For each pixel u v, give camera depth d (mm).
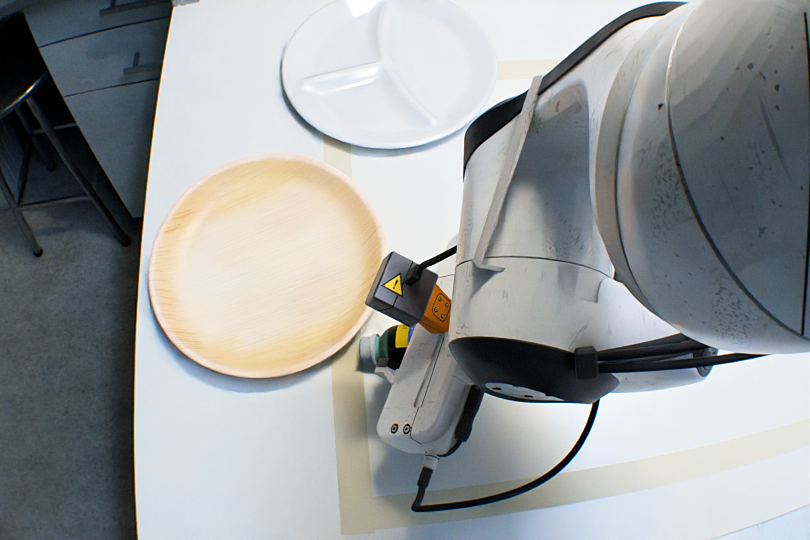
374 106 817
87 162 1789
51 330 1574
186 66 850
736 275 157
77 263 1655
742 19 134
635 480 636
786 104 122
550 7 904
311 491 630
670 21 193
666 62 171
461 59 852
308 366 658
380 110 815
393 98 818
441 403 537
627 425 661
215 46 865
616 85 204
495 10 898
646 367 359
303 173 763
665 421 662
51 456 1435
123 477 1427
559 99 332
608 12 905
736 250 152
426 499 629
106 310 1602
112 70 1145
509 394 429
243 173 761
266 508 621
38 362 1535
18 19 1251
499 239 392
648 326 392
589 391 403
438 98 824
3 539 1315
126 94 1210
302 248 736
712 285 168
